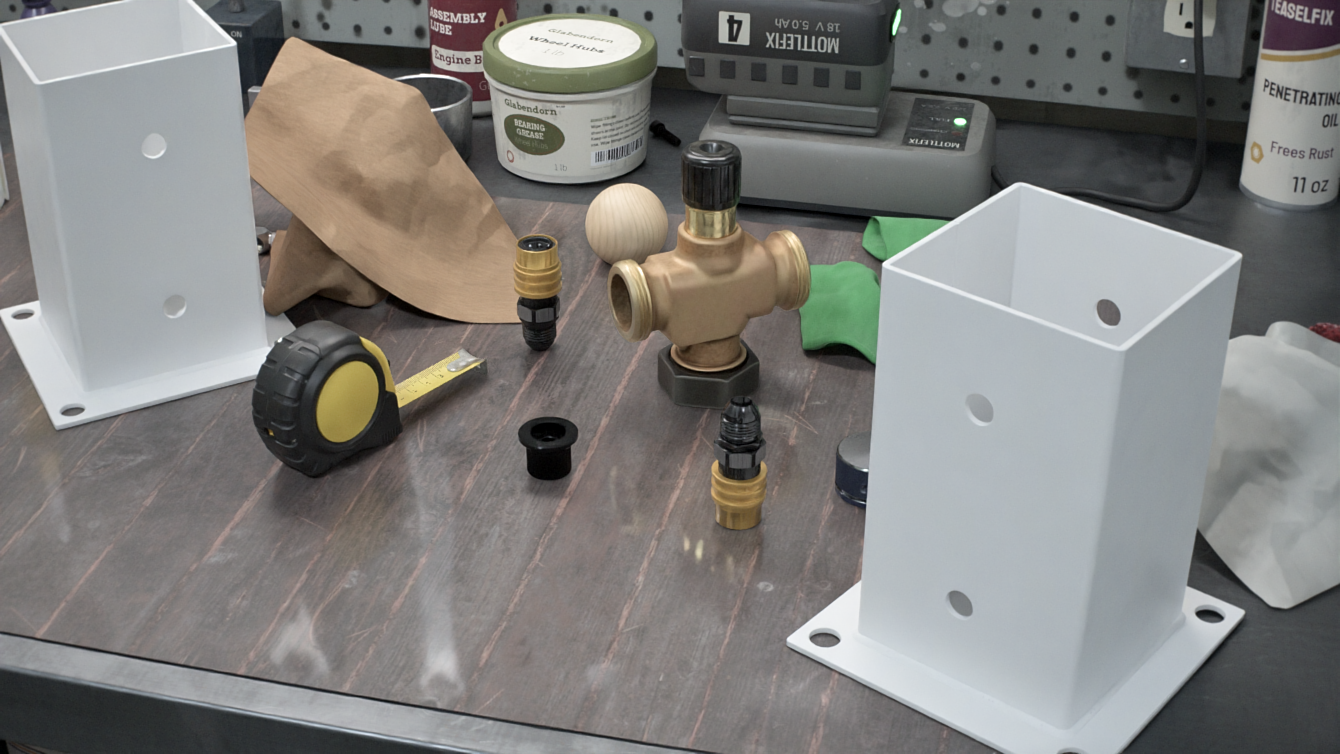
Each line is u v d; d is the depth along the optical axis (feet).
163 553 2.878
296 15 4.672
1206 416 2.504
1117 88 4.263
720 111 4.020
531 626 2.722
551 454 3.028
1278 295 3.629
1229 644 2.676
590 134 4.004
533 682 2.612
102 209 3.131
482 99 4.382
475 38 4.305
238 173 3.228
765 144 3.894
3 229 3.903
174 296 3.602
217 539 2.912
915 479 2.489
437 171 3.632
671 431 3.187
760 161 3.902
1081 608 2.384
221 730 2.587
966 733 2.505
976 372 2.351
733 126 3.947
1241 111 4.215
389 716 2.554
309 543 2.903
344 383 3.013
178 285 3.265
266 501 3.005
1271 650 2.662
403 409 3.252
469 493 3.025
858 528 2.935
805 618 2.736
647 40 4.075
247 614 2.745
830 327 3.395
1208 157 4.223
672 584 2.810
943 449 2.436
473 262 3.661
